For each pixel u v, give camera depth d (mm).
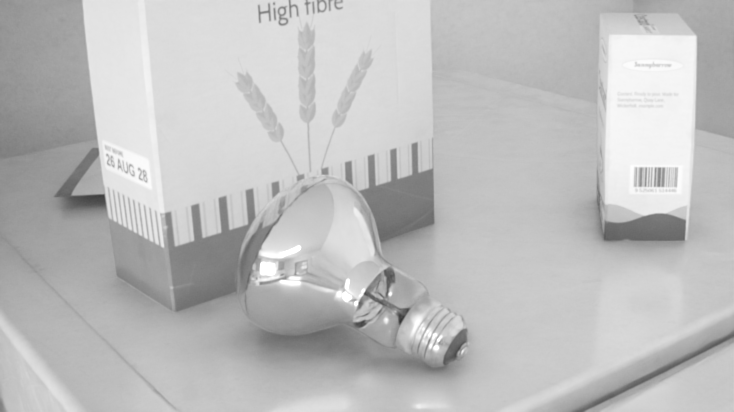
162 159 501
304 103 549
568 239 603
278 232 456
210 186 523
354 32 560
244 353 483
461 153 772
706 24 1154
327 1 543
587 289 536
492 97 931
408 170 609
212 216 528
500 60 1136
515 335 491
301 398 442
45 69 847
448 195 684
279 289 458
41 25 835
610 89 567
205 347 490
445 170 735
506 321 505
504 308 519
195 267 528
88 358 481
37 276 578
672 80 561
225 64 512
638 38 556
